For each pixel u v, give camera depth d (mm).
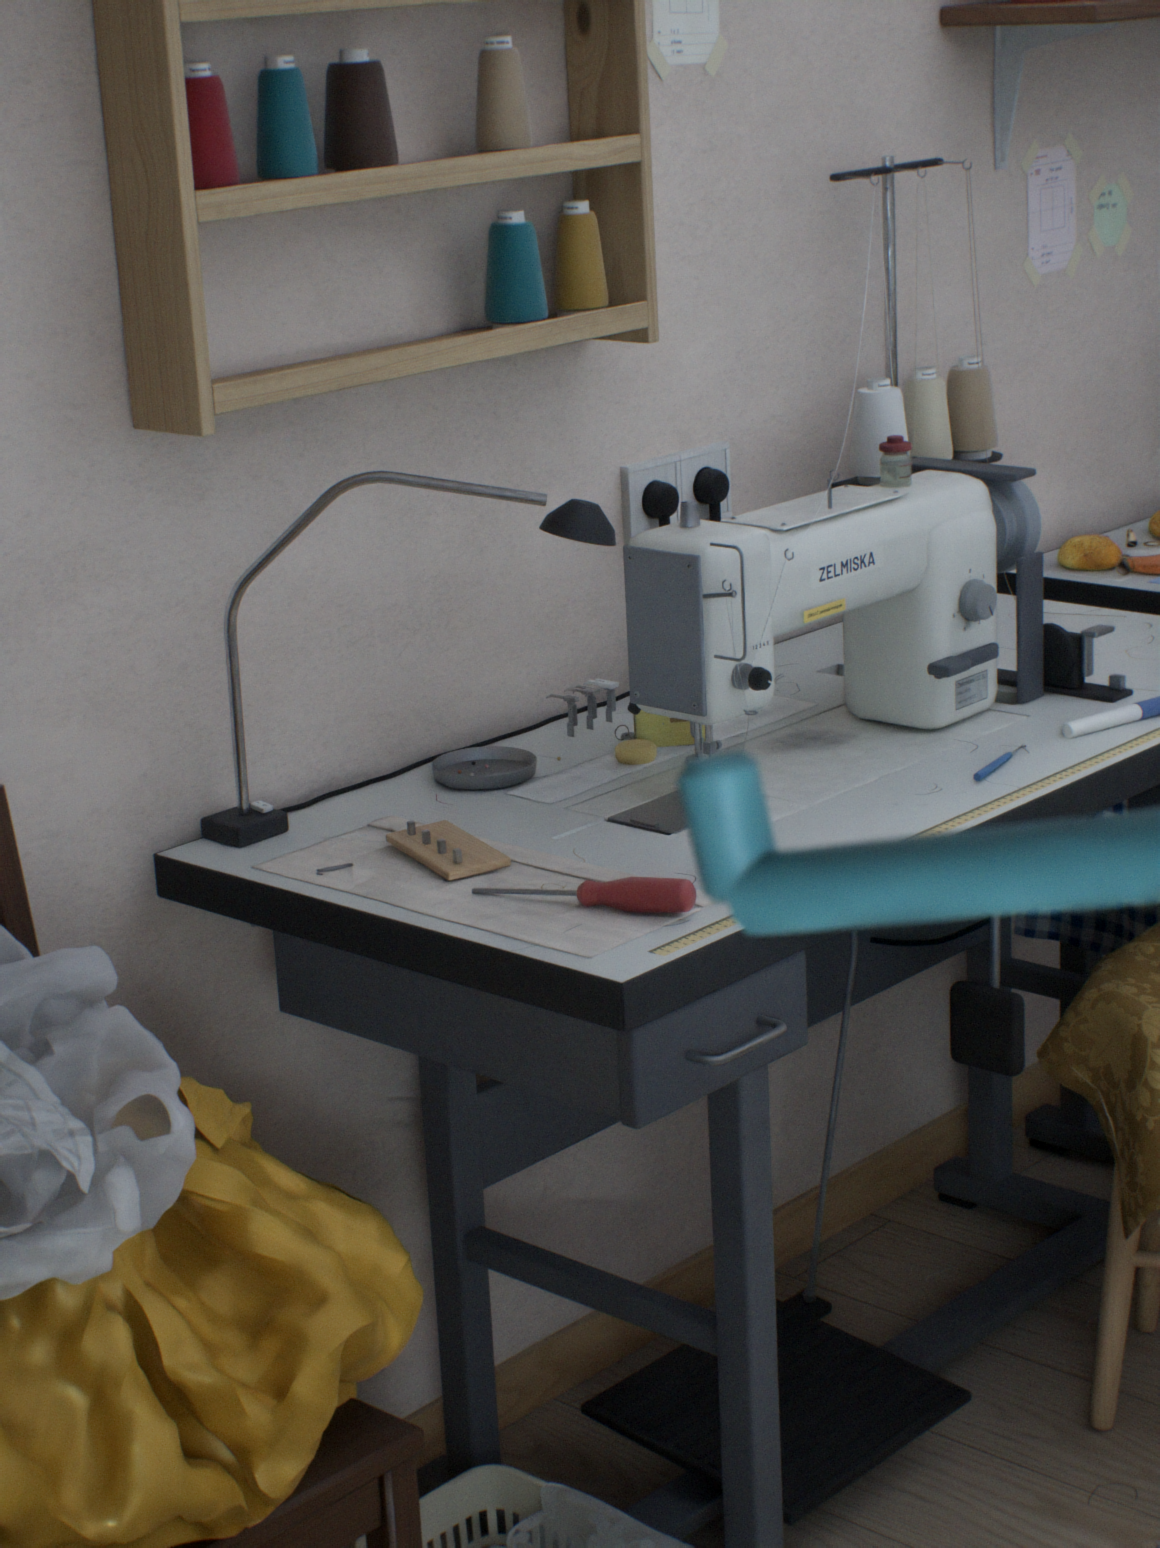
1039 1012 3686
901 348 3232
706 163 2930
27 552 2369
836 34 3054
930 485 2697
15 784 2398
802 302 3084
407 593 2707
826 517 2564
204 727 2544
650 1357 3128
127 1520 1879
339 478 2618
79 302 2367
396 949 2290
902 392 3247
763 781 2603
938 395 3090
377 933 2302
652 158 2867
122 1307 1973
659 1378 2864
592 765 2676
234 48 2446
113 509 2429
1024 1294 3120
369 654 2683
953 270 3282
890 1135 3473
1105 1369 2907
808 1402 2831
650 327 2762
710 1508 2740
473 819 2536
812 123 3048
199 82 2339
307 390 2445
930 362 3278
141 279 2369
